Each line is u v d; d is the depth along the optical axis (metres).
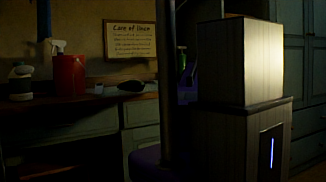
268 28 0.689
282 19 1.906
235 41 0.627
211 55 0.686
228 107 0.636
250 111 0.609
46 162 1.428
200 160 0.725
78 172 1.656
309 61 2.145
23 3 1.416
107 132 1.273
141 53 1.834
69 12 1.560
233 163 0.643
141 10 1.812
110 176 1.497
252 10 1.937
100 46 1.686
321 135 2.383
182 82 1.015
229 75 0.651
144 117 1.345
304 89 2.139
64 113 1.133
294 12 1.982
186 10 1.905
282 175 0.774
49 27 0.679
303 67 2.117
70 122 1.147
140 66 1.850
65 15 1.549
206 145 0.702
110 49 1.714
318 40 2.201
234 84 0.644
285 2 1.911
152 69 1.903
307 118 2.211
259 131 0.650
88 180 1.457
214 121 0.673
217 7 1.633
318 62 2.236
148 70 1.886
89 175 1.458
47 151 1.543
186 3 1.896
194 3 1.819
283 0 1.896
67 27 1.563
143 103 1.335
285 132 0.759
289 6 1.941
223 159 0.665
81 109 1.174
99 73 1.700
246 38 0.619
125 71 1.795
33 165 1.382
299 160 2.211
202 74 0.716
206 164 0.710
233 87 0.647
